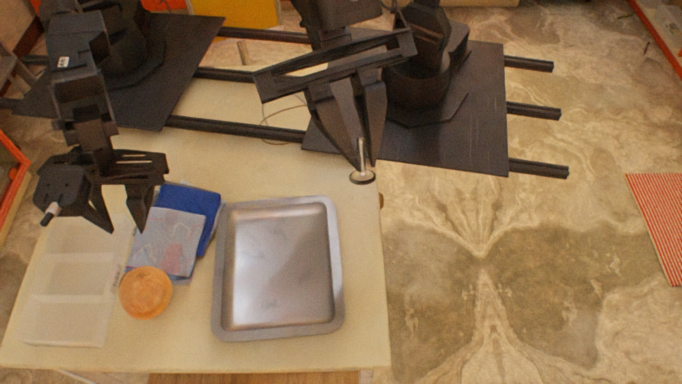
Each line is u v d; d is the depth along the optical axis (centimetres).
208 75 94.3
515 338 137.1
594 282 146.8
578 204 164.6
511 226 159.9
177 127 86.6
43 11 47.6
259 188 78.5
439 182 171.4
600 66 209.5
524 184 170.2
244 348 62.8
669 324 137.4
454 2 235.7
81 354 62.2
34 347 62.7
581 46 218.2
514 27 226.9
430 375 131.5
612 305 142.0
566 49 216.7
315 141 80.9
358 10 29.4
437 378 131.0
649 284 145.6
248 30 101.6
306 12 38.7
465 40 91.3
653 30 222.4
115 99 88.6
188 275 67.9
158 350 62.7
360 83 39.1
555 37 222.2
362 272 69.2
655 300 142.3
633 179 169.7
